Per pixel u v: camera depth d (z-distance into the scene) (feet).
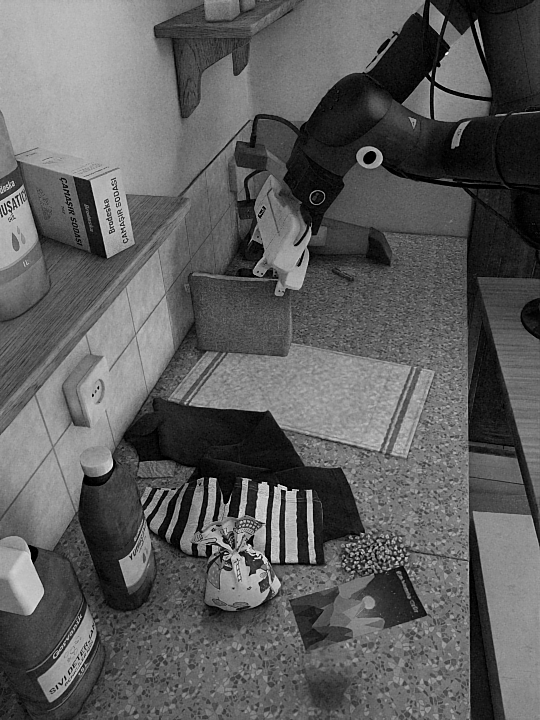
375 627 2.759
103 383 3.278
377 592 2.876
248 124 5.623
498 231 5.769
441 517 3.230
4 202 1.931
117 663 2.676
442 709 2.475
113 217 2.373
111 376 3.568
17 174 1.980
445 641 2.698
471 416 7.539
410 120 2.940
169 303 4.285
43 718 2.422
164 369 4.325
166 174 4.066
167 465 3.592
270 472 3.411
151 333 4.046
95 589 2.970
